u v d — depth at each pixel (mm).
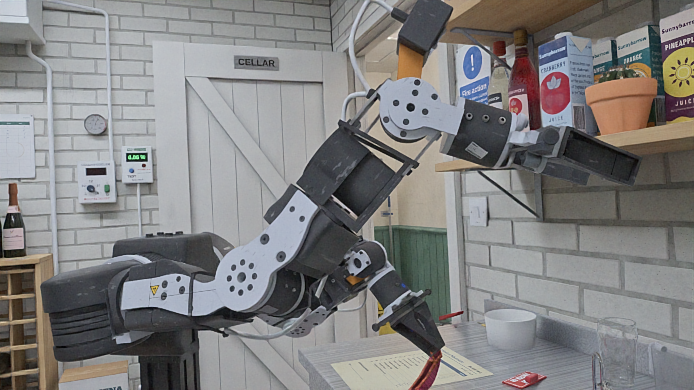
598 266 1056
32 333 2166
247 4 2558
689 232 864
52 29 2236
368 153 443
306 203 423
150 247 640
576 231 1114
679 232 882
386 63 4484
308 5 2677
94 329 490
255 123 2318
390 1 1934
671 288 899
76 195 2248
